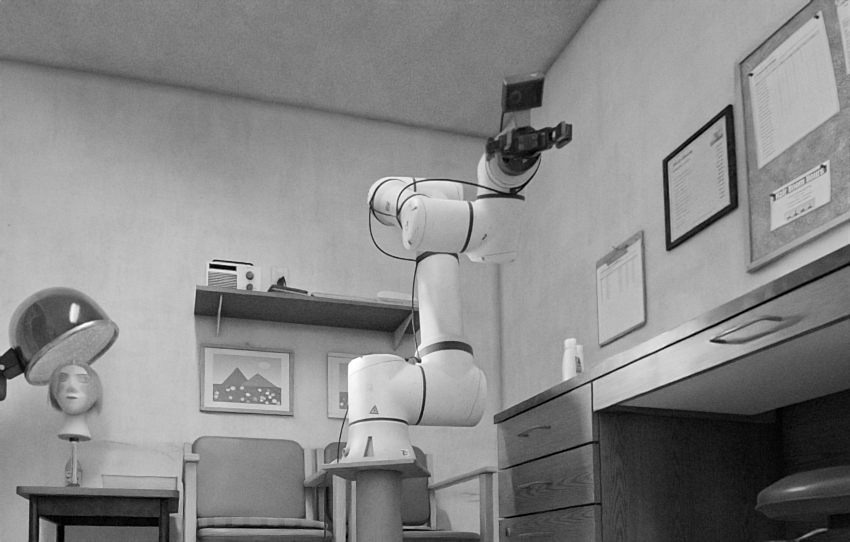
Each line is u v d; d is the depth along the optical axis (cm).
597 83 220.2
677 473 138.2
